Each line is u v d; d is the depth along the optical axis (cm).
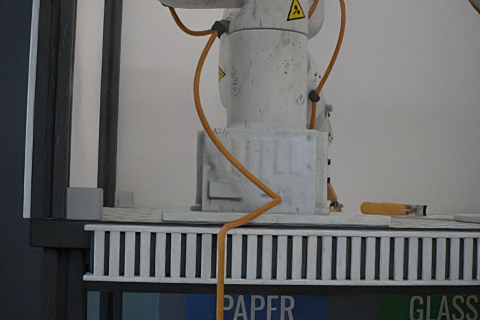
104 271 65.4
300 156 73.1
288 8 78.3
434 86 144.2
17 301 192.4
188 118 140.0
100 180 135.2
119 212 100.7
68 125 68.8
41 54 68.5
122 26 139.8
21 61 195.3
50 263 68.7
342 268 66.9
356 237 67.1
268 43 77.8
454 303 150.8
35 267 193.2
